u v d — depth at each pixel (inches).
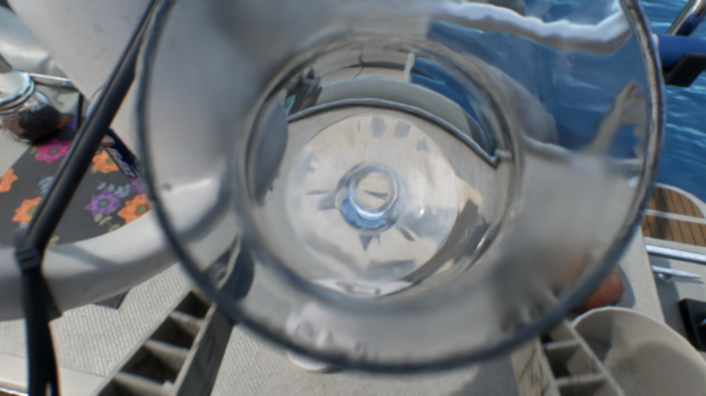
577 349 4.12
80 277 5.72
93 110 5.63
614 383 3.72
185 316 4.27
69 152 5.44
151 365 4.19
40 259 5.07
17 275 5.29
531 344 4.13
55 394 5.62
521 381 4.35
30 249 5.02
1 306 5.36
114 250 6.19
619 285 18.69
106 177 24.59
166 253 6.44
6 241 21.94
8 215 22.93
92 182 24.35
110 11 6.15
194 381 3.93
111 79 5.78
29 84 24.55
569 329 4.20
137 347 3.96
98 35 6.22
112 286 6.19
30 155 25.59
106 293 6.32
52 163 25.22
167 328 4.31
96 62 6.41
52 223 5.23
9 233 22.23
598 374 3.78
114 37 6.25
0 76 24.86
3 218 22.81
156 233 6.52
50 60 70.69
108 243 6.44
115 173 24.77
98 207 23.28
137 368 3.99
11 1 6.36
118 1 6.15
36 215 5.23
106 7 6.12
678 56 16.52
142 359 4.04
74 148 5.46
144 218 7.21
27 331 5.25
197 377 4.00
